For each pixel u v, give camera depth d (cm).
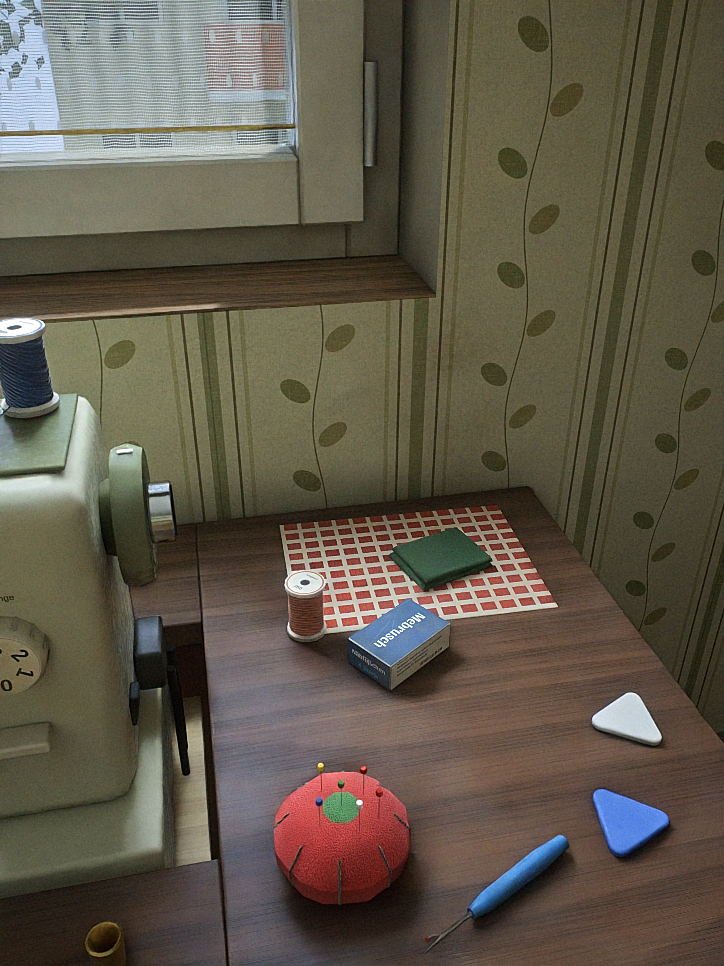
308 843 42.1
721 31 63.3
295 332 68.1
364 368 71.0
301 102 68.7
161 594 65.4
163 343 66.3
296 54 67.1
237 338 67.3
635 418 79.4
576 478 81.5
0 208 68.0
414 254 74.3
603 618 63.0
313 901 43.3
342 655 59.4
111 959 38.9
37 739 42.2
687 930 42.0
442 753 51.8
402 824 44.0
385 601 64.6
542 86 62.6
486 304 70.4
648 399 78.6
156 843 45.9
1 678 39.8
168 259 75.1
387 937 41.7
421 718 54.3
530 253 69.0
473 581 66.8
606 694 56.1
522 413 76.5
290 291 69.5
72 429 43.4
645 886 44.1
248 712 54.7
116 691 44.6
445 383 73.3
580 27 61.1
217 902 43.3
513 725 53.8
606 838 46.2
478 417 75.7
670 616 93.9
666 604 92.8
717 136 67.4
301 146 70.5
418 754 51.7
